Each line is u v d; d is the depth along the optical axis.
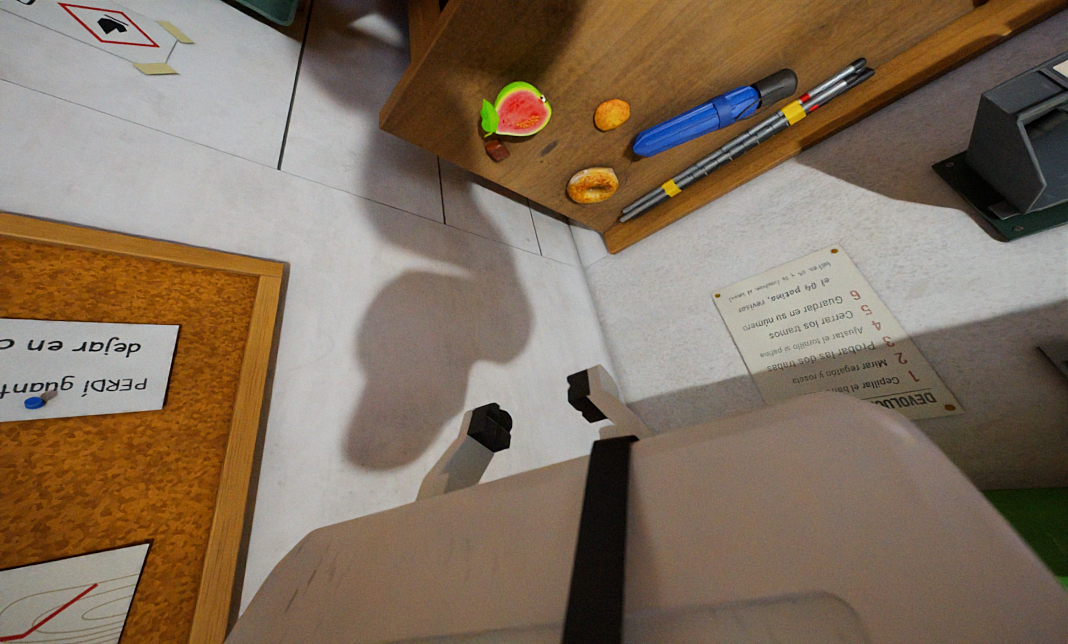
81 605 0.228
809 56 0.523
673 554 0.071
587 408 0.136
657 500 0.081
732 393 0.628
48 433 0.253
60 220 0.317
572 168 0.655
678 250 0.755
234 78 0.506
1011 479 0.409
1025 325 0.424
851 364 0.523
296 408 0.368
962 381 0.449
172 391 0.305
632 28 0.443
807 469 0.071
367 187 0.574
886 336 0.504
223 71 0.499
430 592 0.091
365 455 0.390
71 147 0.347
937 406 0.457
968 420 0.439
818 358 0.552
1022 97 0.339
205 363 0.328
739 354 0.633
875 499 0.063
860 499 0.064
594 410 0.136
